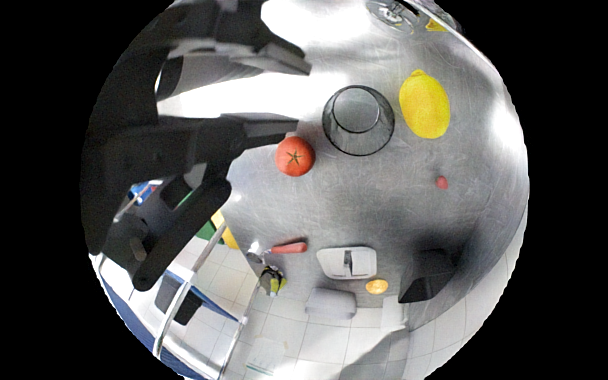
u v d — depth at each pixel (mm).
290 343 582
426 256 357
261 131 69
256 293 748
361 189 329
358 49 195
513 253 104
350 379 380
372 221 367
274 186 373
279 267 576
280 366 475
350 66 214
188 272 393
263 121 68
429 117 167
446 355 148
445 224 324
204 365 403
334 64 218
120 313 194
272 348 558
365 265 464
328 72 227
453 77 167
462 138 217
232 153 60
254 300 722
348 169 312
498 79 94
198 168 59
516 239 108
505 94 97
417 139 248
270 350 548
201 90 279
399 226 358
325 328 635
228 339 580
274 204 403
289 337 609
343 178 325
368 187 323
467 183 256
